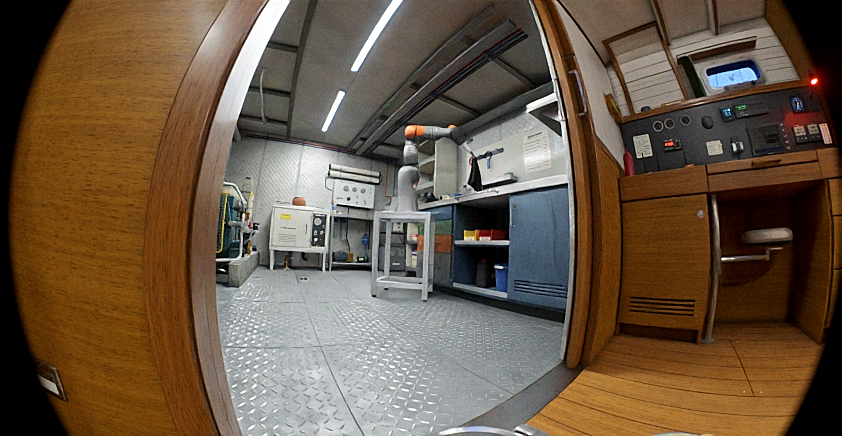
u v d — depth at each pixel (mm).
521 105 2225
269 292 1594
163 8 106
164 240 139
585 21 1115
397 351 911
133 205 122
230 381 461
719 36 519
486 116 2540
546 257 1333
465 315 1490
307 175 3529
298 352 771
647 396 394
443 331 1184
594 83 1003
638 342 762
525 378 671
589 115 779
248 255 2162
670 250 739
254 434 307
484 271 2006
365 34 1512
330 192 3732
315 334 984
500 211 2438
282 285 1915
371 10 1273
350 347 902
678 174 716
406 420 476
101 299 85
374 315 1401
